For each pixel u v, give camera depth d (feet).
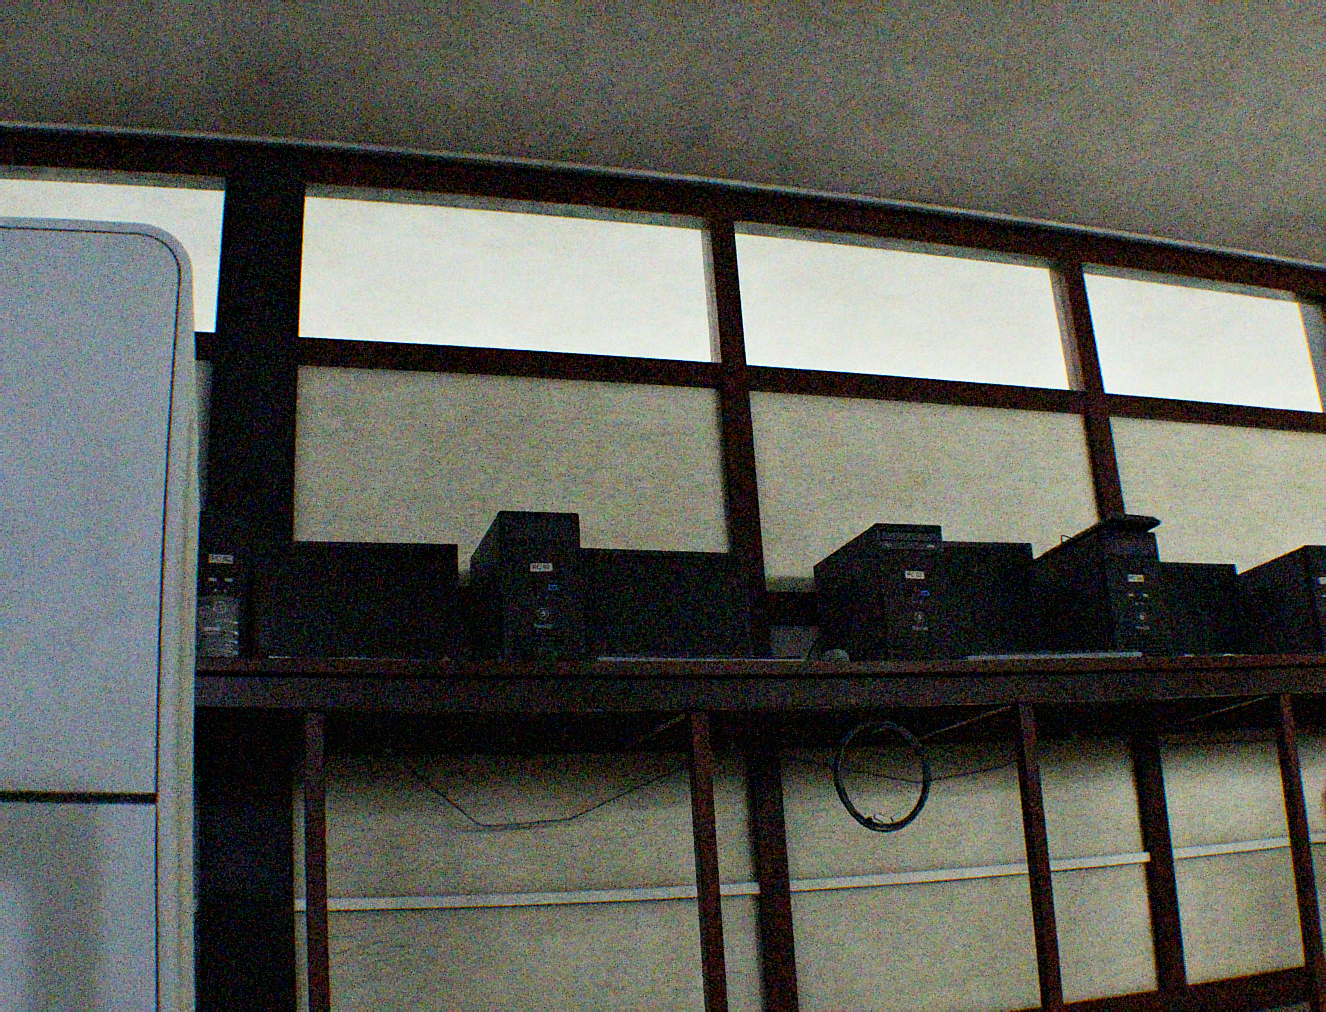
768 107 11.585
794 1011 10.330
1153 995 11.282
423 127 11.282
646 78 11.128
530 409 11.290
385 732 9.976
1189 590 11.963
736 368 11.888
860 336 15.986
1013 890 11.271
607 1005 10.013
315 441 10.664
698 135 11.787
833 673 9.144
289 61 10.437
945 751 11.472
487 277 14.020
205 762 9.599
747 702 8.982
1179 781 12.083
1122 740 12.028
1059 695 9.702
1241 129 12.405
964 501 12.273
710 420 11.753
